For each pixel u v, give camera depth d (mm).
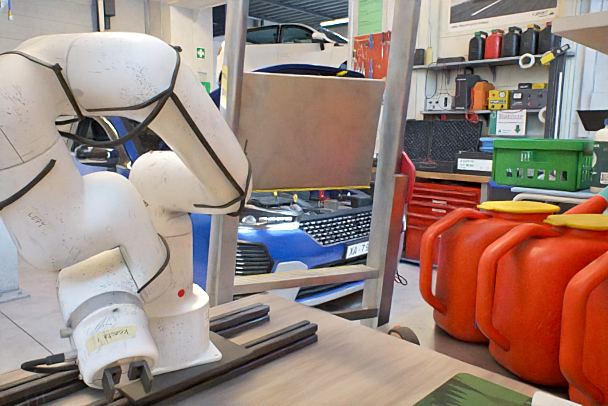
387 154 1118
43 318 3212
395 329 952
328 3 11295
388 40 5087
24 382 646
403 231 3561
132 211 525
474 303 1031
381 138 1138
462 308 1042
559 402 588
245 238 2661
